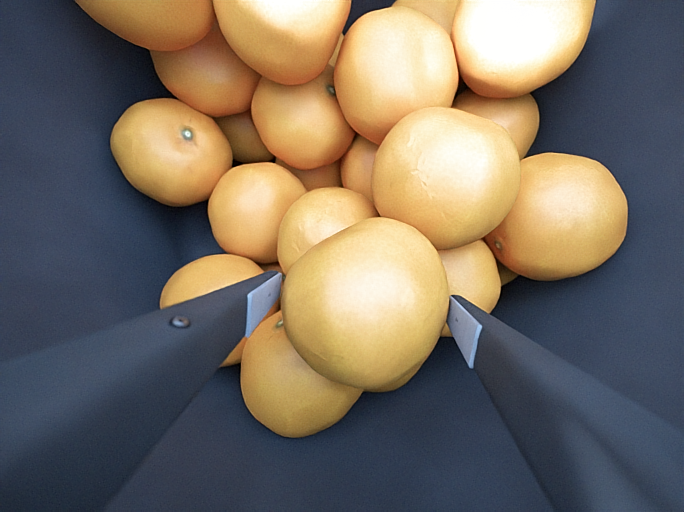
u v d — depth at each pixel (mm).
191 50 150
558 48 133
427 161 109
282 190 172
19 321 108
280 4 112
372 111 140
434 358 216
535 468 53
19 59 126
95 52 153
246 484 110
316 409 127
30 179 132
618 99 151
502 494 100
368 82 134
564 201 125
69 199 150
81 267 146
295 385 125
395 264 89
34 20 127
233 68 161
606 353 125
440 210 113
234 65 161
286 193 174
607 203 123
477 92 162
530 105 171
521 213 134
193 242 252
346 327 85
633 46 140
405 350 90
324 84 162
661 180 134
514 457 112
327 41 129
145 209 206
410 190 114
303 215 141
